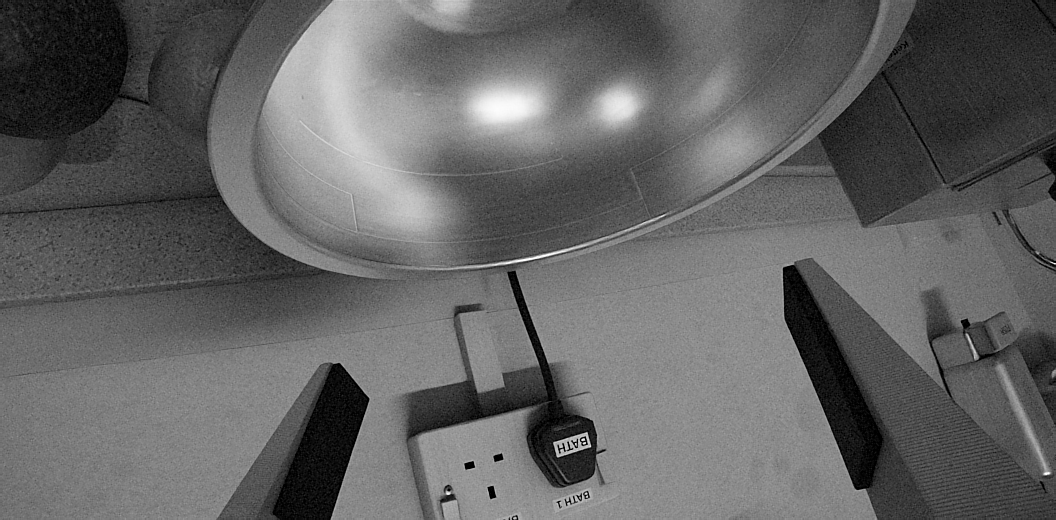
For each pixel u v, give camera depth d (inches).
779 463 19.64
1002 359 24.08
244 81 4.53
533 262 12.41
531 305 18.11
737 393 20.22
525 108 12.80
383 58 10.63
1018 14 8.27
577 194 12.77
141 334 12.97
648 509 16.76
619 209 12.37
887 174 11.25
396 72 11.05
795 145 9.51
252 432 13.34
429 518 13.46
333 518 13.23
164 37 8.94
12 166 7.26
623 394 18.22
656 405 18.55
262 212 6.91
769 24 9.06
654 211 11.98
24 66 5.19
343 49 9.66
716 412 19.44
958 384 25.84
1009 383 23.54
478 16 11.01
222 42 7.63
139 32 8.61
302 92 8.92
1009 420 23.40
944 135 9.88
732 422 19.54
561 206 12.74
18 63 5.13
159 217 13.83
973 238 37.05
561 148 12.99
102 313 12.73
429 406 15.55
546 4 11.13
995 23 8.64
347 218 9.83
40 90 5.49
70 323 12.27
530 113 12.85
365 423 14.63
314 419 3.38
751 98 10.11
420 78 11.52
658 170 12.06
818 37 7.88
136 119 10.72
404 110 11.55
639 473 17.19
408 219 11.32
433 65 11.54
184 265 13.63
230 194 6.25
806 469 20.06
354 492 13.73
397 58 10.89
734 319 21.76
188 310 13.75
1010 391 23.44
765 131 9.92
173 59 7.50
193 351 13.39
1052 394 26.66
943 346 26.83
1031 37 8.14
